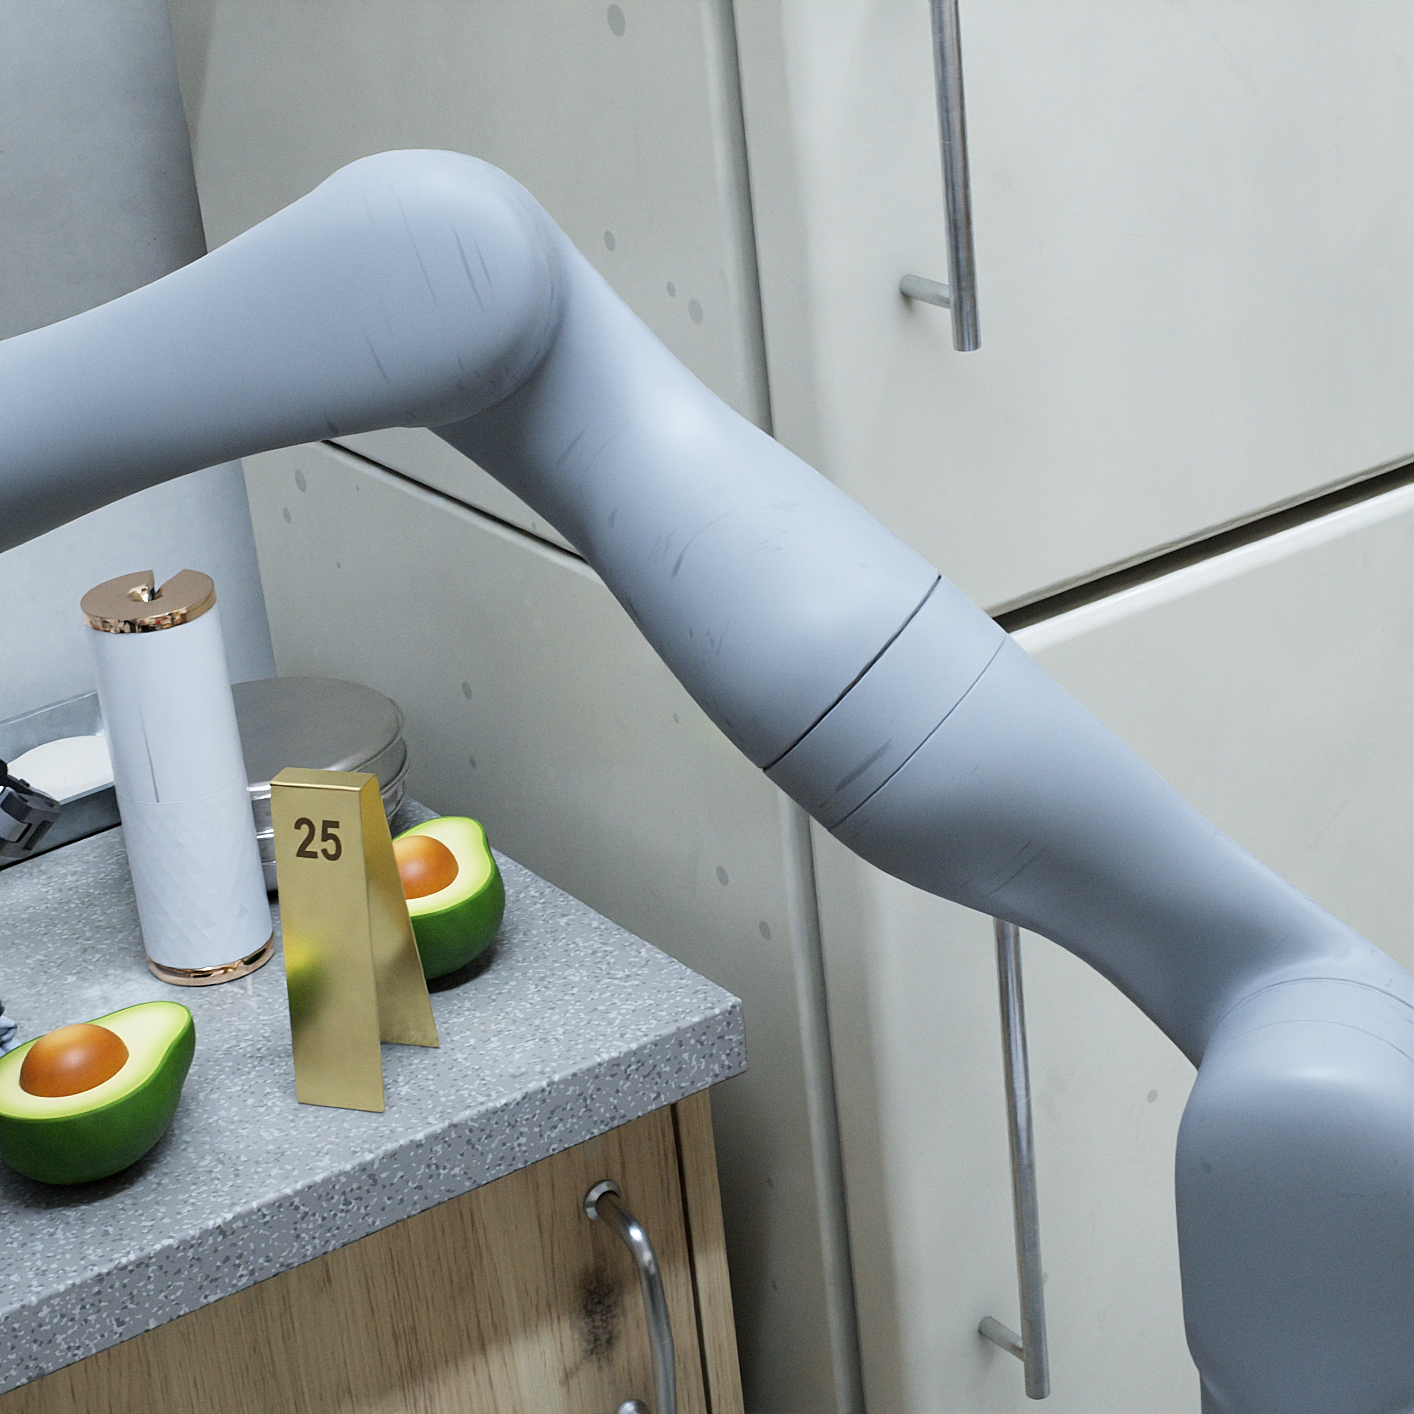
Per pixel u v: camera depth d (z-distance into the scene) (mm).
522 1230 1568
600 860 1697
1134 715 1548
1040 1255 1555
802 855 1541
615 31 1438
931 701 1097
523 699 1713
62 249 1902
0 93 1854
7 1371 1379
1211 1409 1179
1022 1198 1538
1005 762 1103
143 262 1934
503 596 1695
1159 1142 1645
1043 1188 1607
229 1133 1483
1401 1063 1108
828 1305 1643
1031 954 1555
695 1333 1652
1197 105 1459
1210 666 1567
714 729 1557
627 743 1633
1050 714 1116
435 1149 1473
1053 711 1118
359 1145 1462
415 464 1732
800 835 1537
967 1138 1566
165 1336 1468
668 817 1622
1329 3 1486
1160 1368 1696
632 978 1580
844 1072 1556
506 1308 1577
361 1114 1487
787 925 1558
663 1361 1582
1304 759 1624
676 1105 1602
